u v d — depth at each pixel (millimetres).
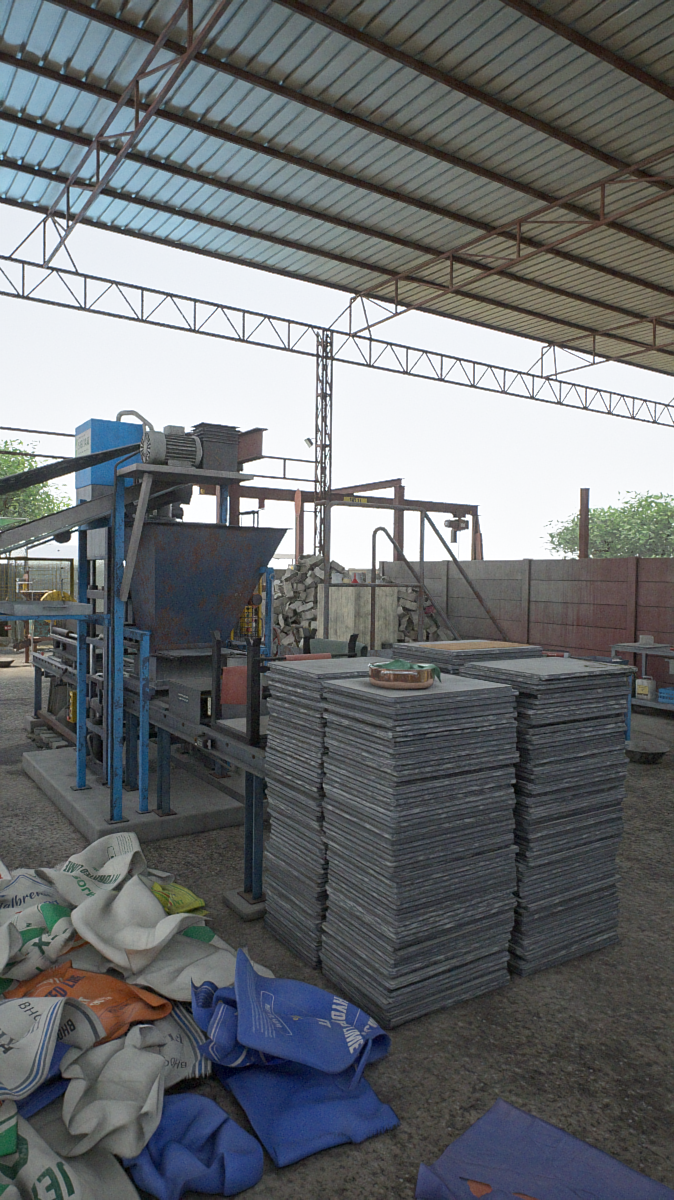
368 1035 2462
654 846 4562
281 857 3327
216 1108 2143
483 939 2901
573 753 3106
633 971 3101
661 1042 2627
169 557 4792
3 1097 1899
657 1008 2835
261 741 3764
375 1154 2099
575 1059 2527
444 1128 2202
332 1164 2062
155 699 4936
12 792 5491
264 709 4284
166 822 4574
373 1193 1967
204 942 3086
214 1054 2330
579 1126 2218
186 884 3907
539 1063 2504
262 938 3338
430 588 13337
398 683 2745
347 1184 1995
